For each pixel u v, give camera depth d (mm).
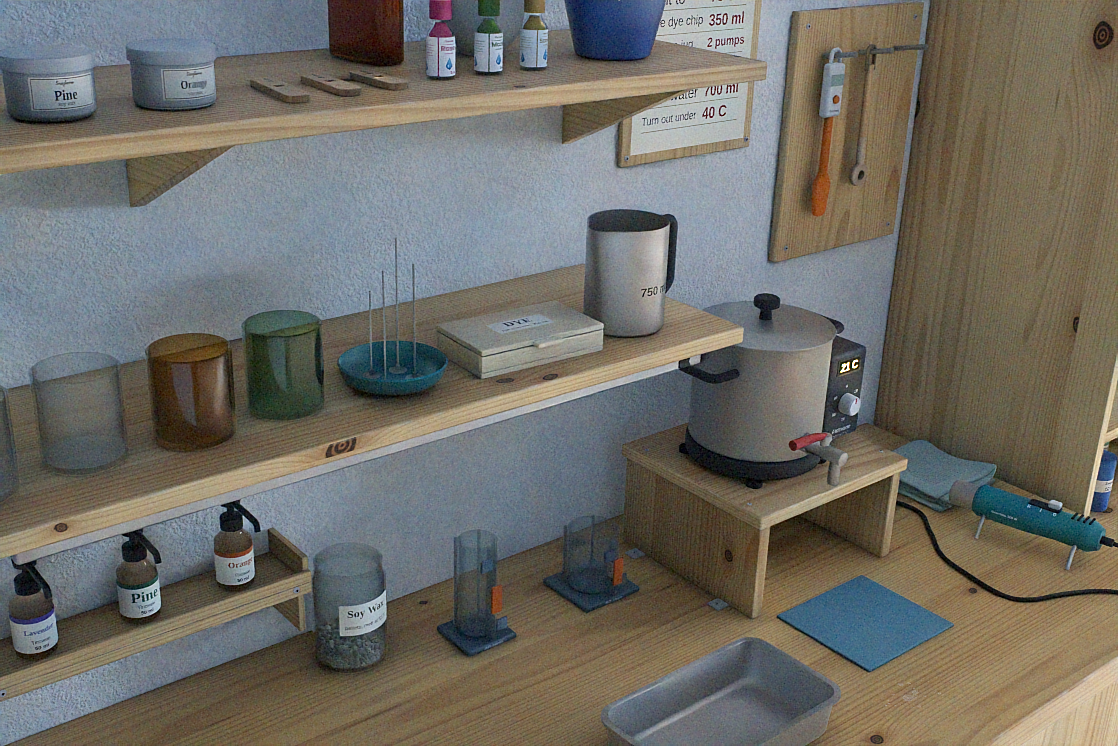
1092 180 1860
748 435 1666
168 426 1210
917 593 1744
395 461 1623
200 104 1064
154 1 1254
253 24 1324
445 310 1526
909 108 2027
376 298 1527
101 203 1284
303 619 1517
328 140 1421
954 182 2038
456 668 1554
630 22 1339
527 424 1747
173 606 1425
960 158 2020
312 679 1525
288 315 1459
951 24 1981
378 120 1113
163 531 1445
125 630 1380
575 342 1398
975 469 2043
